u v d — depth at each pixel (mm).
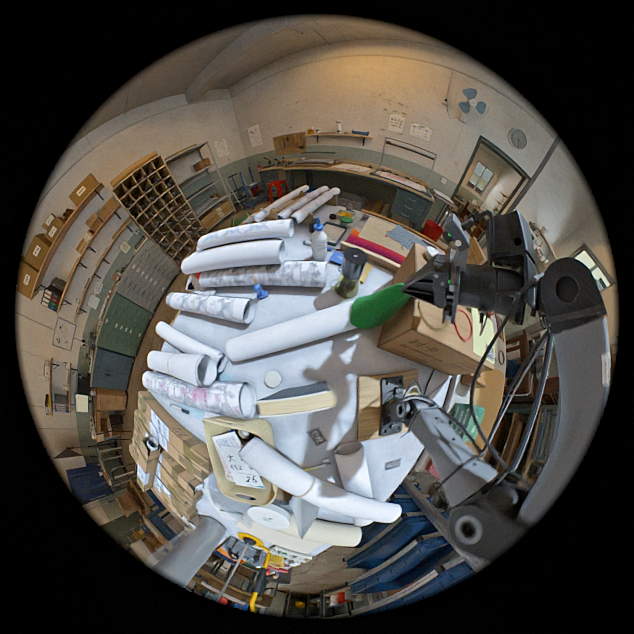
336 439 312
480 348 194
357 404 352
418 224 1312
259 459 169
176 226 1343
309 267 437
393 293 251
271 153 1547
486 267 83
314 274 434
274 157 1639
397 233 611
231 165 1563
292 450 299
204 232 1810
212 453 205
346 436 314
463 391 299
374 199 1898
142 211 560
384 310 293
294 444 307
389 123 519
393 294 252
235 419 277
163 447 177
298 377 390
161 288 1397
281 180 1683
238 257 403
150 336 1245
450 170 666
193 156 772
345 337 431
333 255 541
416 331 229
